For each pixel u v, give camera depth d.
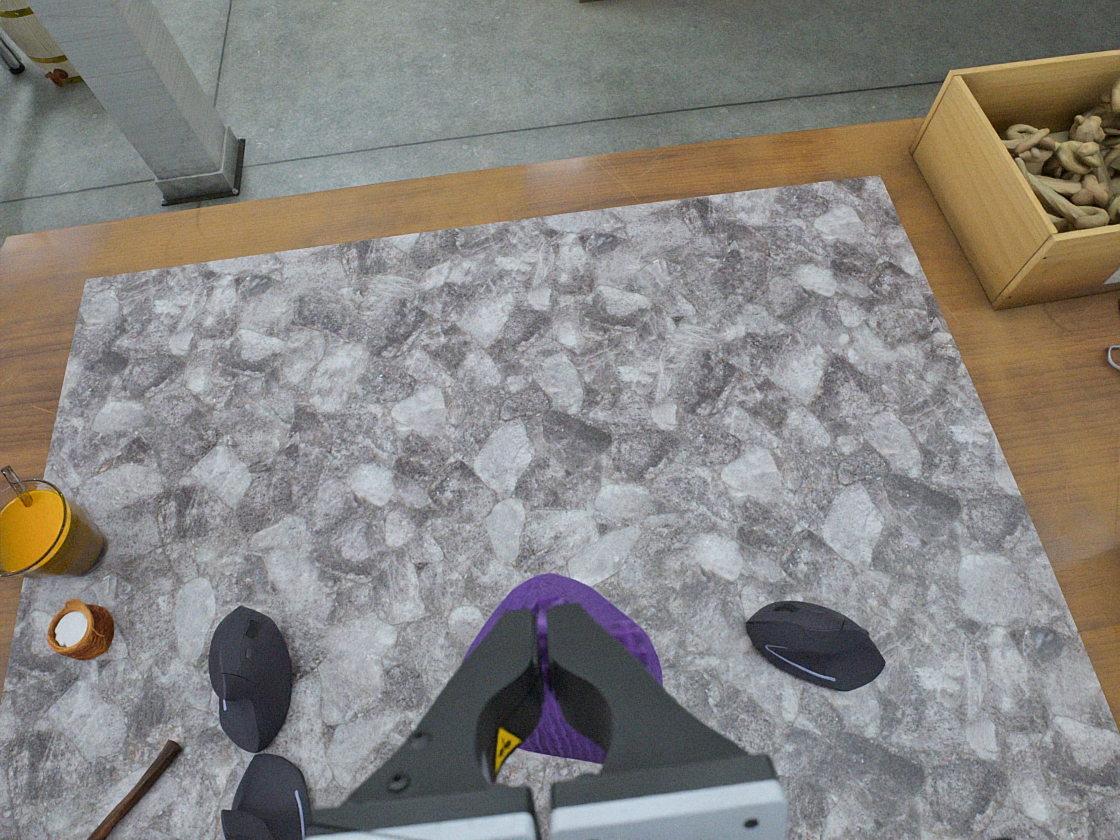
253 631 0.586
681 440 0.699
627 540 0.656
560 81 1.963
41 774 0.580
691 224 0.821
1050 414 0.699
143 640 0.628
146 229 0.848
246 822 0.504
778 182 0.847
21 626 0.636
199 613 0.638
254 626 0.590
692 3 2.101
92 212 1.807
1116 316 0.748
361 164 1.846
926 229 0.808
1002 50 1.972
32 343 0.779
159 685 0.610
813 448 0.691
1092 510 0.654
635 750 0.148
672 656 0.609
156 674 0.615
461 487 0.685
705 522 0.661
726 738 0.148
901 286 0.773
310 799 0.567
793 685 0.595
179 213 0.858
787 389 0.721
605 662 0.174
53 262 0.831
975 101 0.735
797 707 0.587
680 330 0.756
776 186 0.844
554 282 0.790
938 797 0.552
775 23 2.048
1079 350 0.731
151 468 0.704
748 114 1.882
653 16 2.078
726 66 1.970
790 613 0.574
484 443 0.705
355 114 1.932
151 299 0.799
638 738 0.151
